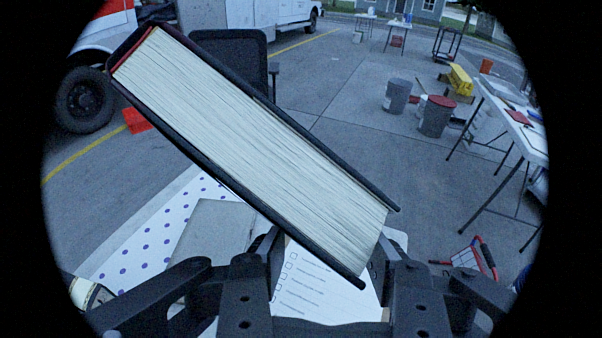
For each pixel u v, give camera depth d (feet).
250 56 4.293
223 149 0.329
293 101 9.272
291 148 0.343
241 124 0.340
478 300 0.189
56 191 4.810
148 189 5.092
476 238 3.334
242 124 0.340
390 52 18.859
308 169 0.341
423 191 5.447
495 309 0.166
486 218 4.811
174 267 0.250
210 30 3.851
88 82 6.489
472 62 20.221
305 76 11.918
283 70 12.611
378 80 12.113
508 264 3.867
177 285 0.215
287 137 0.346
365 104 9.389
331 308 1.164
